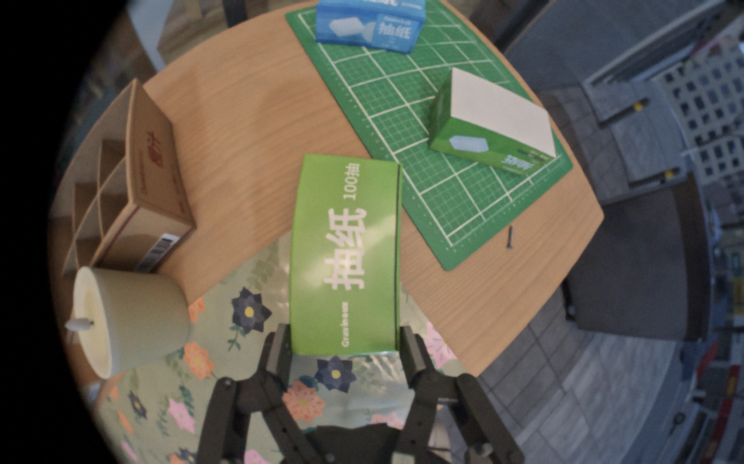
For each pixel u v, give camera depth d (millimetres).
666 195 597
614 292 916
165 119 104
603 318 994
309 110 190
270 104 174
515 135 199
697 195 463
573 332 1296
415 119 230
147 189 71
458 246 226
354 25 184
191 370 108
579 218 317
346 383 168
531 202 274
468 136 202
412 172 219
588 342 1355
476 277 232
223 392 56
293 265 118
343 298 127
